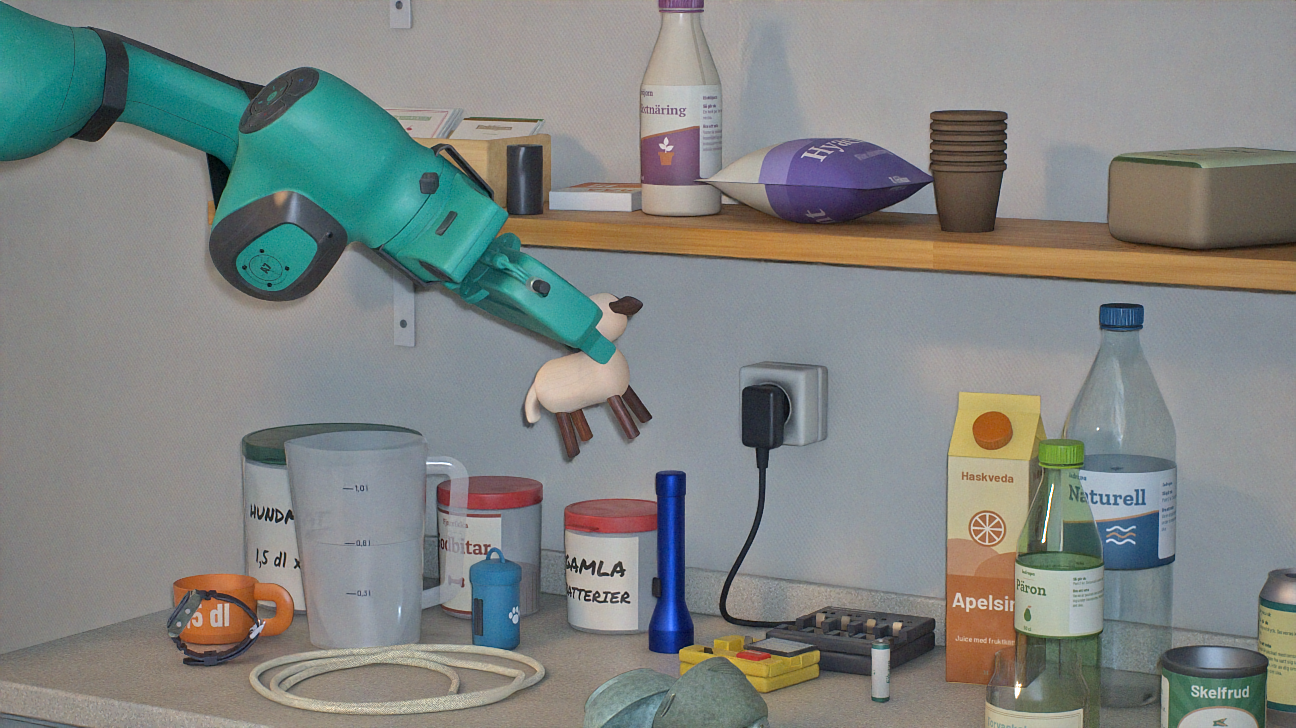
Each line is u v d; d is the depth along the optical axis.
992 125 2.446
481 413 2.912
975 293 2.620
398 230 2.281
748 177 2.530
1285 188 2.335
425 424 2.949
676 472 2.633
